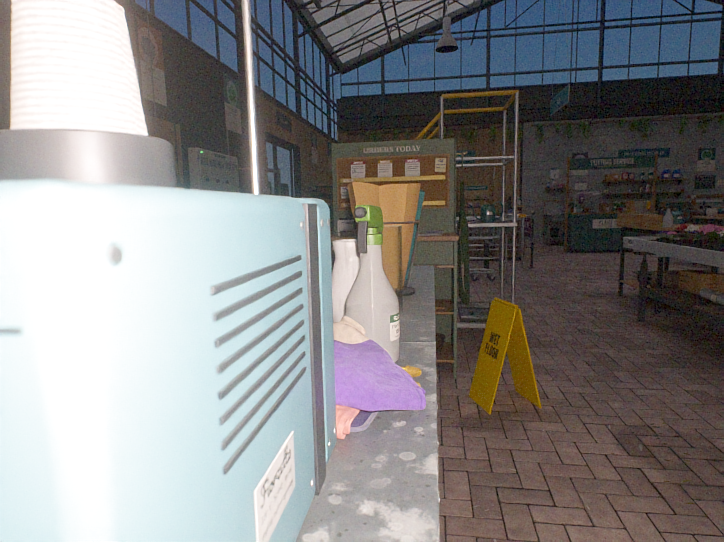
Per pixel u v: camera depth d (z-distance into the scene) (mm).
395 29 12609
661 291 4156
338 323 712
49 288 128
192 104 5286
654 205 10802
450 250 3057
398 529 356
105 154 235
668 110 12631
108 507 143
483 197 13488
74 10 239
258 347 262
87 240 134
